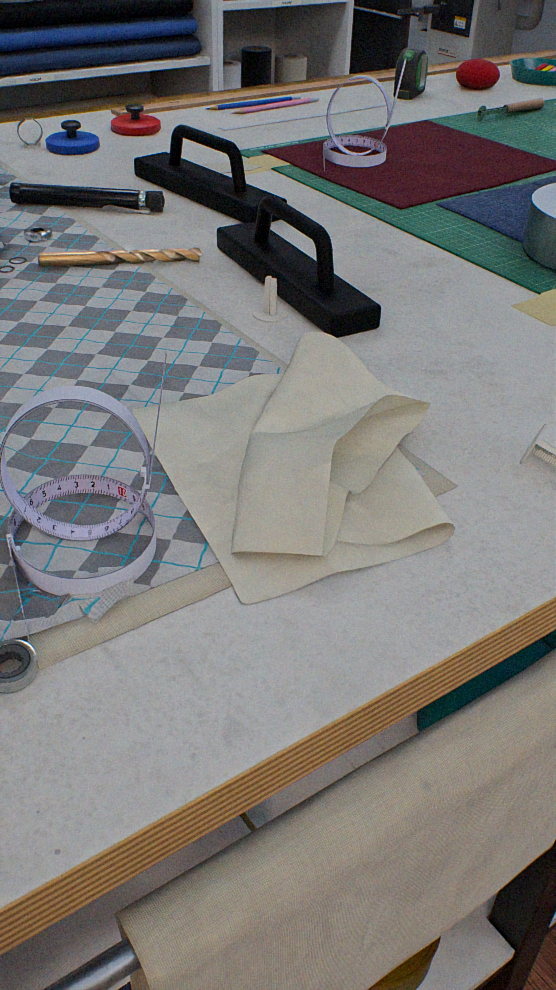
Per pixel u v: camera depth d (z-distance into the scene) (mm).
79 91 2833
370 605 458
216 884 447
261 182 1023
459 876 614
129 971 425
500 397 636
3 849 342
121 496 518
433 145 1155
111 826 351
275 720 396
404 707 429
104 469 546
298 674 418
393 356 682
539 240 826
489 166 1085
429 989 963
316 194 994
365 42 3006
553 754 592
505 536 507
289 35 3061
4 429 576
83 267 801
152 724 392
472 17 4110
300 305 731
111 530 489
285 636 438
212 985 464
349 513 507
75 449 563
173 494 527
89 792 364
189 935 431
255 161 1082
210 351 676
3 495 520
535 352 694
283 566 475
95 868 345
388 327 723
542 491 543
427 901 603
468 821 561
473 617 453
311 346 597
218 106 1288
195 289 774
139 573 466
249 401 595
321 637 438
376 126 1242
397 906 577
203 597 458
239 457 546
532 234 836
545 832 674
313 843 471
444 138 1184
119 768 373
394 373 660
